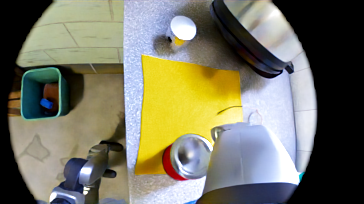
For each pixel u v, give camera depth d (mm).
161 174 329
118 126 1182
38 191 974
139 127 328
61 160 1053
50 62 858
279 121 431
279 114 434
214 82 383
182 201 334
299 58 409
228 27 280
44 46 662
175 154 211
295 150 444
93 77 1171
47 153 1031
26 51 656
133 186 312
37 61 809
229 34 282
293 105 456
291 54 258
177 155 213
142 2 359
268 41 249
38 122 1036
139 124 328
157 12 366
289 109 450
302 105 419
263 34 245
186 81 364
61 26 541
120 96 1208
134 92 333
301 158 415
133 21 348
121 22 581
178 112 352
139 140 325
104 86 1185
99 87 1175
